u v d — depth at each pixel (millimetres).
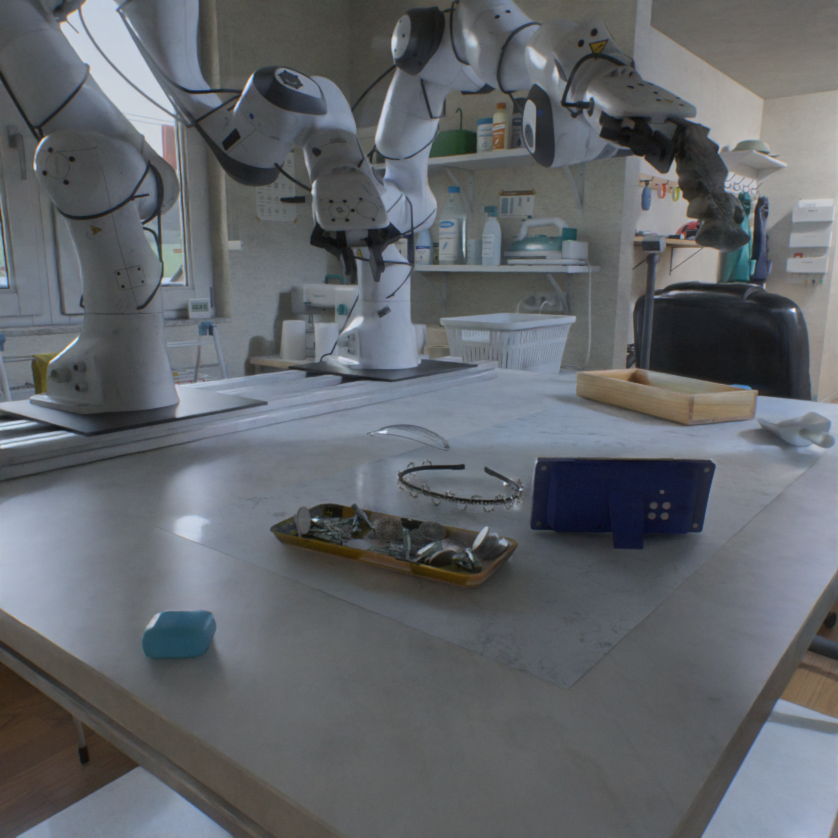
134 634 528
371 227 1027
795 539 722
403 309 1542
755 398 1266
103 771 1683
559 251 2558
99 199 989
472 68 1202
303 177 3115
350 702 447
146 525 746
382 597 586
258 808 385
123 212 1023
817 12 3833
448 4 2896
